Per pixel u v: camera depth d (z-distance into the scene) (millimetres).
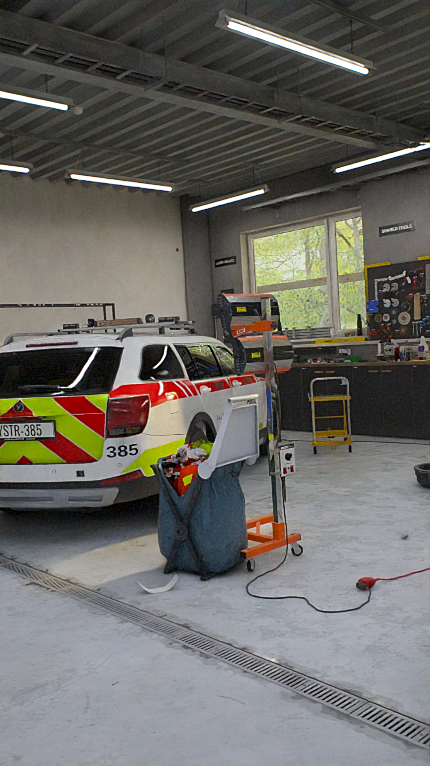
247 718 2539
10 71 6305
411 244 9183
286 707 2598
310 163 10174
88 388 5282
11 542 5098
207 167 9874
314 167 10304
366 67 5549
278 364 4571
